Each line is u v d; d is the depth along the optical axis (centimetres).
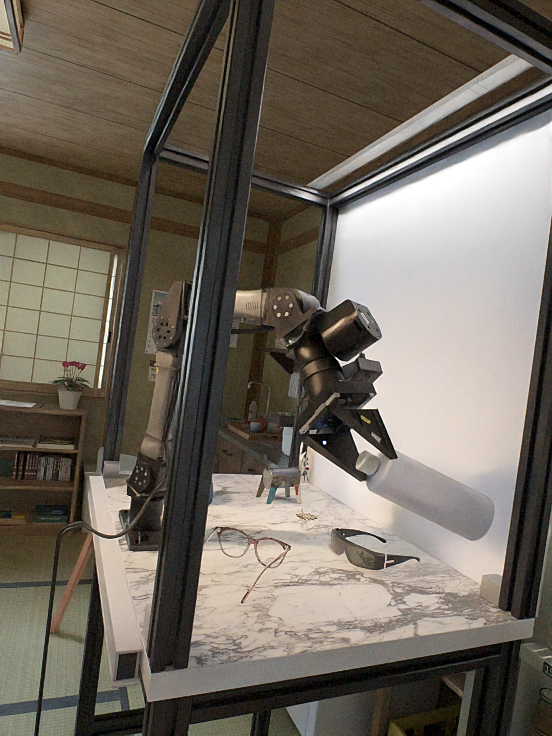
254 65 50.1
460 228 98.7
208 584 71.2
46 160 304.3
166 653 50.2
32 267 310.2
